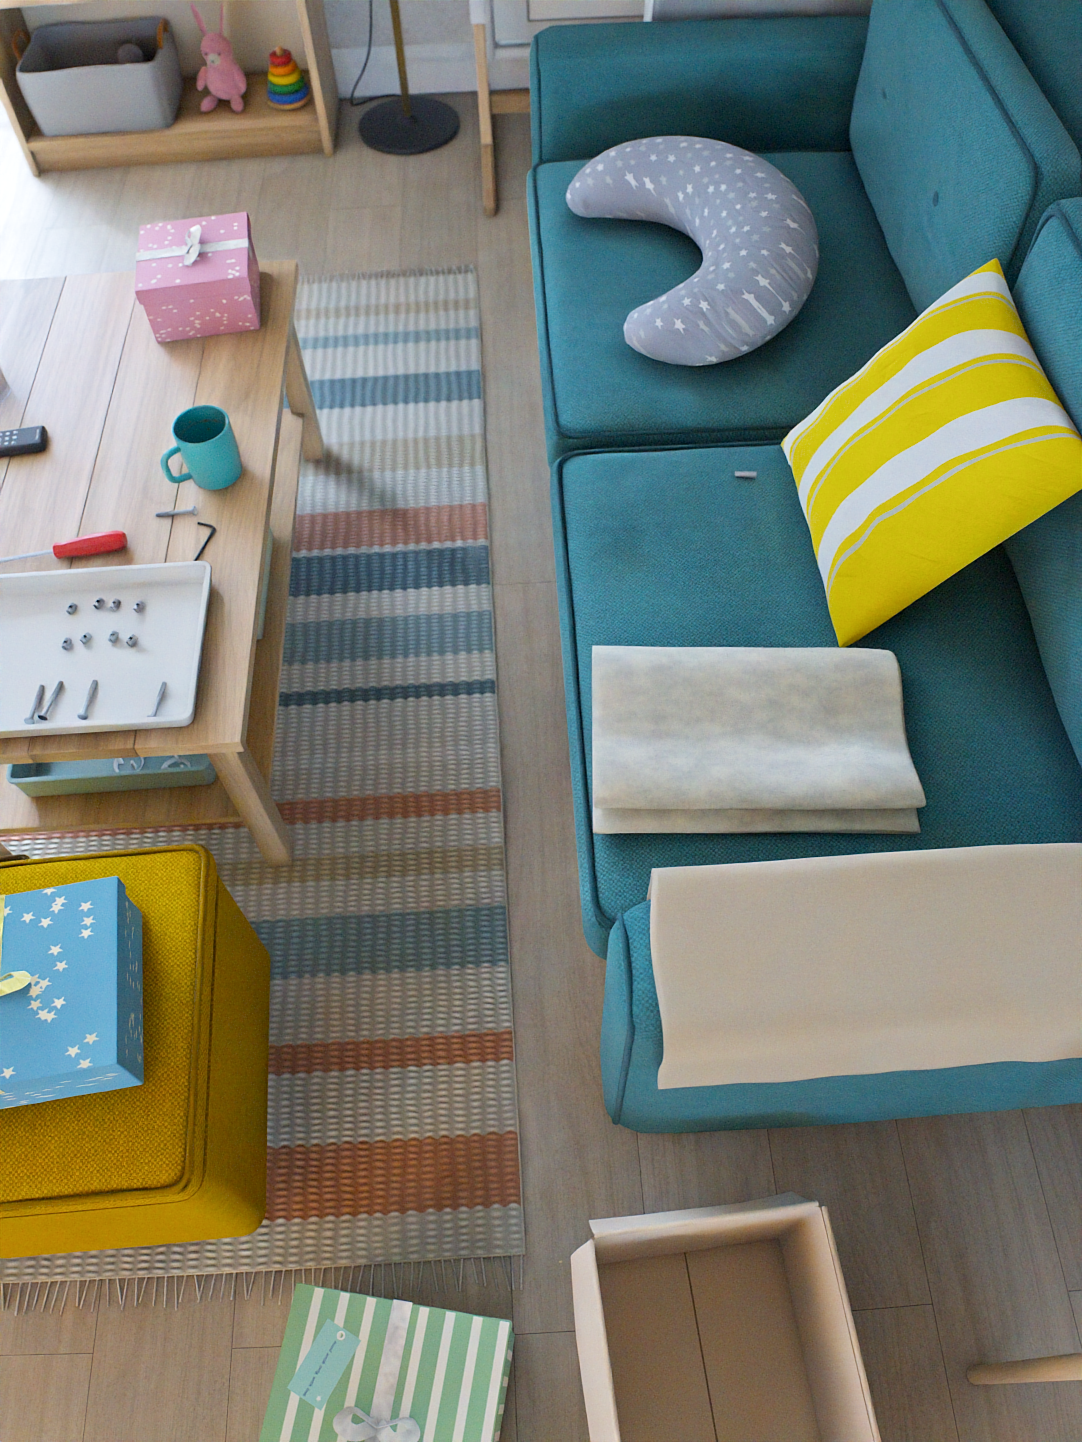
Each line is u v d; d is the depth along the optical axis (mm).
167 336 1771
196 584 1497
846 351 1704
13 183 2783
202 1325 1385
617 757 1251
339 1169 1483
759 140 2054
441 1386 1172
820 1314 1244
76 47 2760
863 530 1351
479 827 1758
